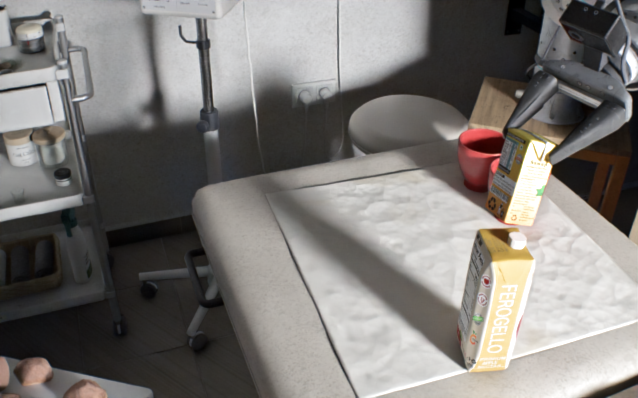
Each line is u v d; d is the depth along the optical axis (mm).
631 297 967
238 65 2009
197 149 2110
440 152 1333
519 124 787
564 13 732
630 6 776
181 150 2091
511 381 835
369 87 2226
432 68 2279
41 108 1398
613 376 853
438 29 2204
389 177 1248
